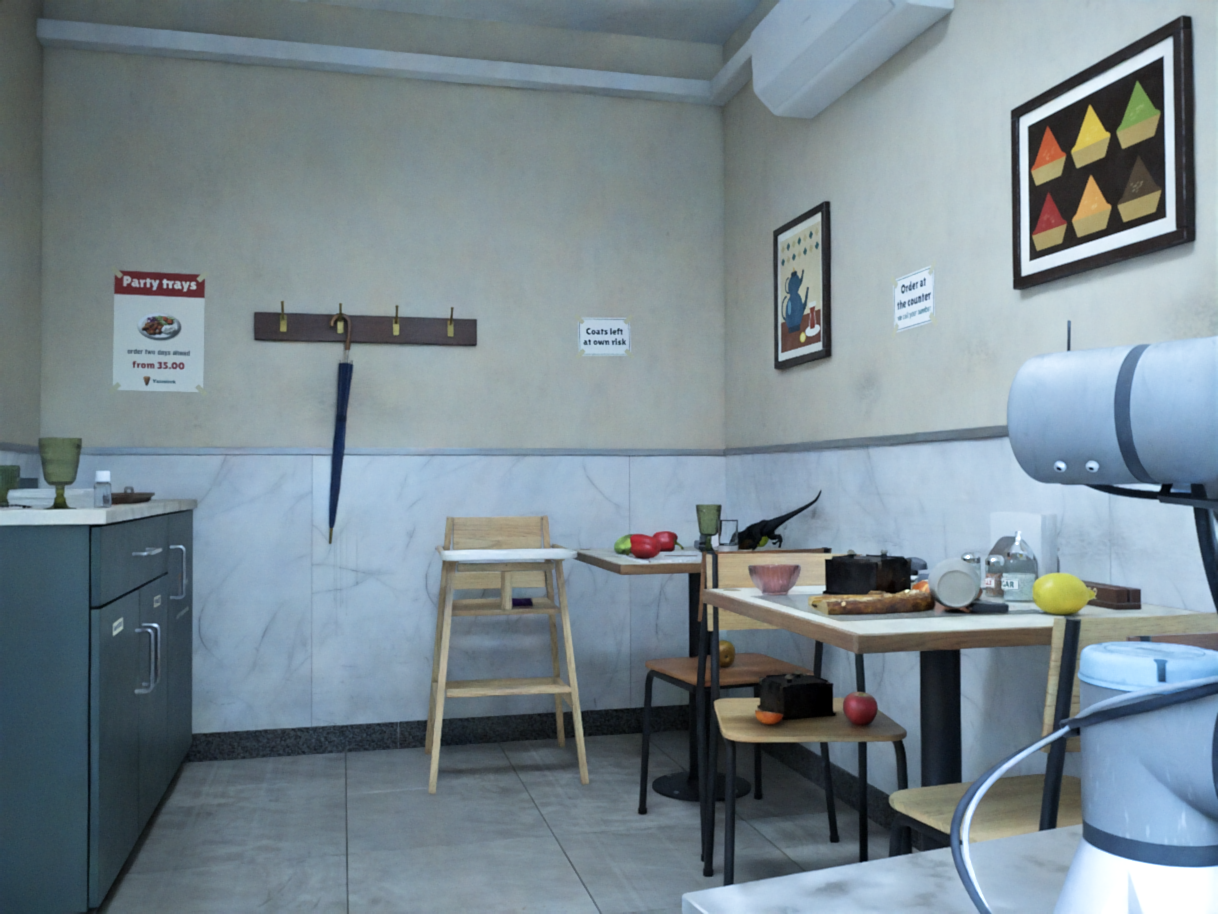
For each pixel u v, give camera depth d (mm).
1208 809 644
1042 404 577
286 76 3881
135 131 3750
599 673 4122
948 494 2700
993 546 2258
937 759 2018
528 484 4069
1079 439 563
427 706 3957
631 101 4203
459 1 3904
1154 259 2016
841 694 3277
